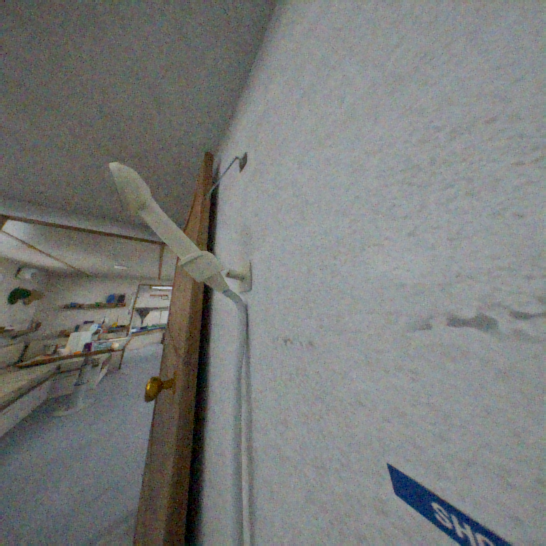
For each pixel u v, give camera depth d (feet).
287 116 0.637
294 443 0.374
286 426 0.401
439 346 0.210
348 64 0.415
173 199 2.626
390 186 0.288
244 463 0.521
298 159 0.532
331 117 0.436
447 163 0.231
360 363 0.285
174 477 0.710
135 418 4.232
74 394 4.840
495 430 0.169
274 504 0.395
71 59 1.129
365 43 0.381
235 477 0.450
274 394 0.455
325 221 0.398
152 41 1.067
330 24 0.502
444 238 0.222
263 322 0.555
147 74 1.216
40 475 2.842
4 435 3.820
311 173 0.468
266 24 1.020
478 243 0.197
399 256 0.261
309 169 0.478
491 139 0.201
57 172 2.034
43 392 5.127
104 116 1.468
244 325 0.626
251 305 0.644
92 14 0.962
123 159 1.894
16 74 1.190
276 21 0.908
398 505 0.219
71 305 7.315
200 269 0.565
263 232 0.654
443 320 0.211
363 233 0.316
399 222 0.269
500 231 0.185
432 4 0.278
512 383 0.165
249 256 0.729
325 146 0.438
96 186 2.287
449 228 0.219
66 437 3.683
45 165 1.931
